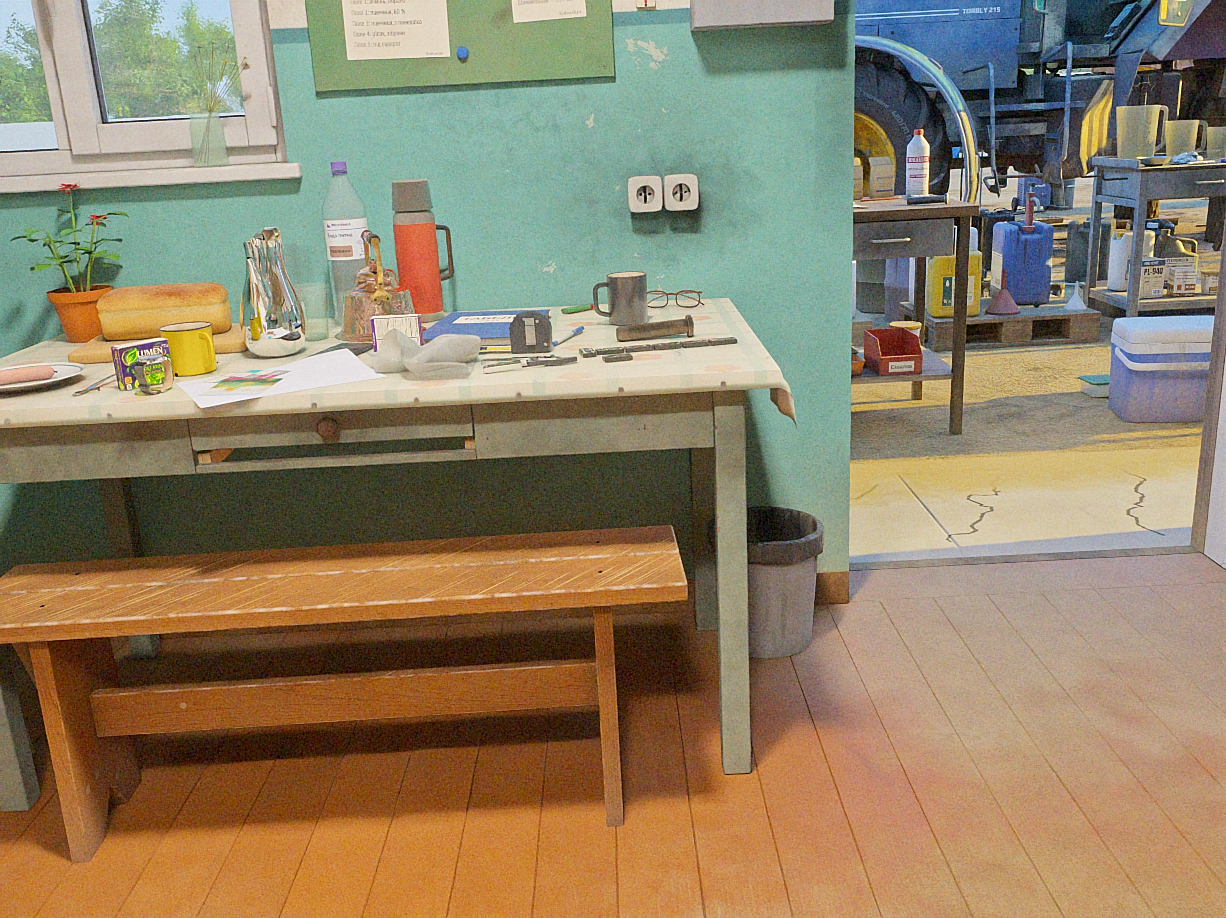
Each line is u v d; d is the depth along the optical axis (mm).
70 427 1845
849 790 1974
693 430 1863
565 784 2036
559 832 1900
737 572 1922
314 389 1798
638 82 2364
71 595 1843
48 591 1874
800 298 2503
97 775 1932
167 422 1846
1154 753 2037
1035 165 8196
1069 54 7622
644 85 2366
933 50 8381
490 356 1985
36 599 1834
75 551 2649
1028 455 3768
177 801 2046
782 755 2092
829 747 2110
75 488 2604
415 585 1811
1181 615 2570
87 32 2428
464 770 2097
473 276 2477
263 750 2202
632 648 2544
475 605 1763
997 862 1768
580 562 1871
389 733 2239
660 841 1862
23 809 2036
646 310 2220
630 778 2044
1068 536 3060
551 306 2499
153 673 2544
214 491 2613
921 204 3927
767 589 2402
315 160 2401
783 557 2358
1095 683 2290
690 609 2712
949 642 2495
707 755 2105
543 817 1943
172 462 1866
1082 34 9161
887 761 2055
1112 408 4227
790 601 2420
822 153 2412
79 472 1868
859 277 6504
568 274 2479
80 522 2629
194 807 2025
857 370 4025
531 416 1852
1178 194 5220
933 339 5407
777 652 2457
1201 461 2881
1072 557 2918
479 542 1984
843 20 2335
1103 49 8101
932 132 7561
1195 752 2034
